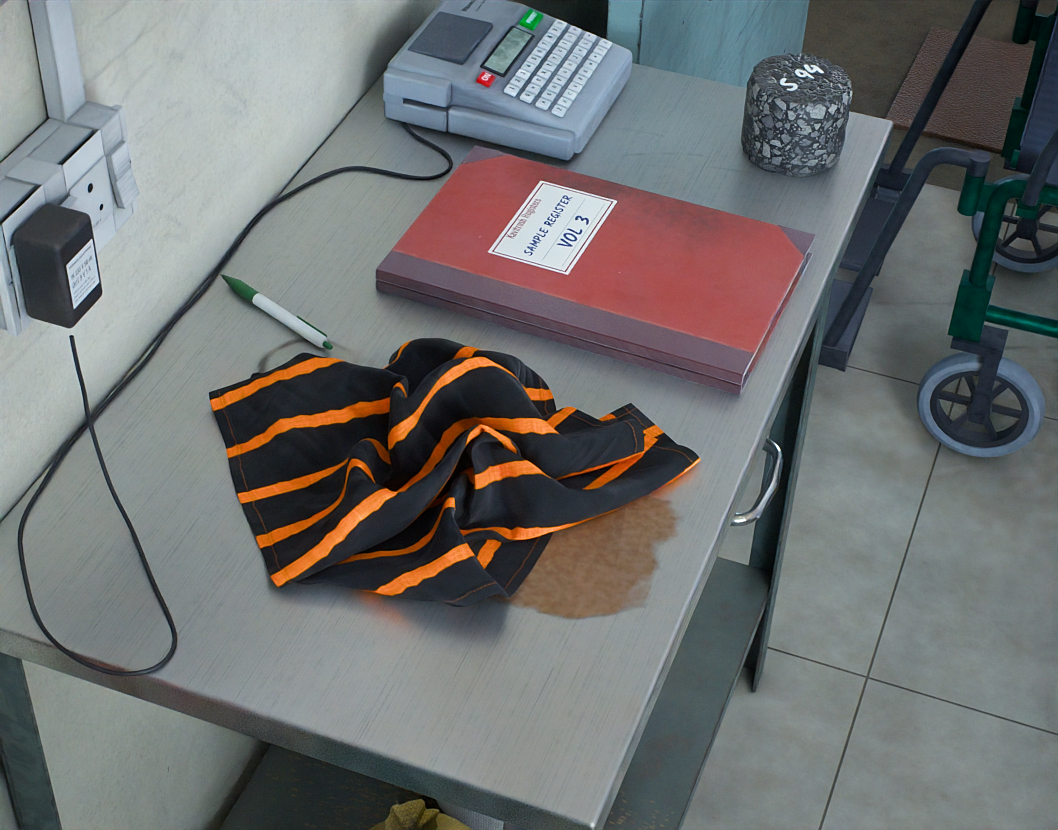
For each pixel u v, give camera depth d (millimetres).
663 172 1703
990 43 3504
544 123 1701
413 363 1443
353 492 1301
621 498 1350
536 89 1718
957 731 2263
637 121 1767
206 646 1255
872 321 2869
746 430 1438
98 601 1282
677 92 1809
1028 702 2302
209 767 1877
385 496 1295
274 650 1254
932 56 3460
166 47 1394
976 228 2943
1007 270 2980
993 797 2190
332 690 1229
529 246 1572
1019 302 2917
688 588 1309
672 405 1458
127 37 1335
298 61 1629
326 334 1496
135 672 1231
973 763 2227
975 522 2540
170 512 1350
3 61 1192
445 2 1809
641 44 1950
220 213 1560
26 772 1417
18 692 1345
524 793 1171
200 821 1893
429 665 1248
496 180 1645
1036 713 2289
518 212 1609
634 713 1223
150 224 1445
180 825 1843
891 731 2260
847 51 3486
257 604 1285
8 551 1316
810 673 2326
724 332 1493
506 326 1522
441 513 1306
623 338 1483
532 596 1297
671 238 1588
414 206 1650
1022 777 2214
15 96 1216
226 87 1508
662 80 1825
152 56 1377
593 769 1187
